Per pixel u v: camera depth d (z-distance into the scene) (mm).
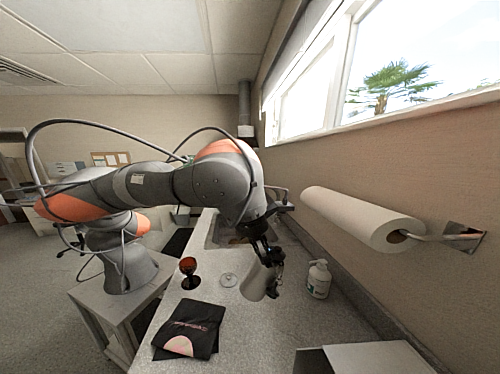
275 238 896
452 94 344
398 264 348
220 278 572
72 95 2174
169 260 900
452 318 265
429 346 299
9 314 1150
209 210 1302
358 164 442
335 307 460
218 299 493
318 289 476
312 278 482
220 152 232
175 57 1388
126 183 282
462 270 251
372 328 403
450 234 259
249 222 296
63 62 1427
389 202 361
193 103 2276
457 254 256
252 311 453
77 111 2243
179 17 987
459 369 260
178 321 423
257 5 921
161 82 1848
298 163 822
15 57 1343
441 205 272
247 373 324
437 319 285
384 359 214
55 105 2205
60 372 832
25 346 951
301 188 802
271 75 1082
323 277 464
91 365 857
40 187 278
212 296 504
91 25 1033
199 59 1424
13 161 5248
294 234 878
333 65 653
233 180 202
